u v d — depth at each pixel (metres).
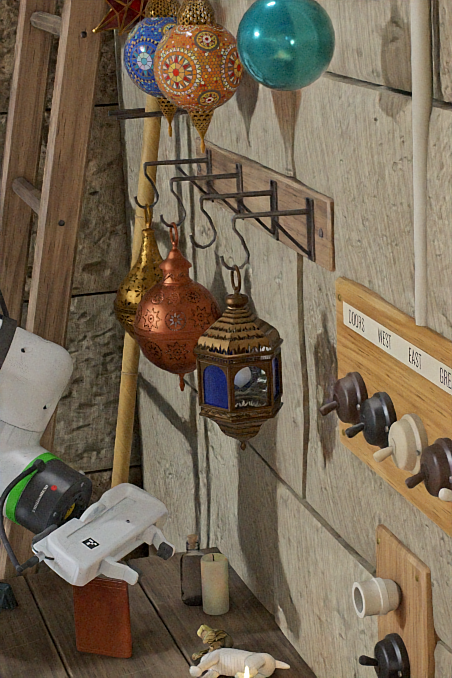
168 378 2.822
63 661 2.236
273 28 1.612
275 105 2.075
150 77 2.101
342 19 1.834
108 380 3.071
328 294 1.950
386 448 1.686
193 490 2.735
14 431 2.191
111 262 3.021
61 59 2.431
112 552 2.129
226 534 2.534
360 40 1.790
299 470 2.151
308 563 2.135
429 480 1.603
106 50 2.925
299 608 2.197
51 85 2.912
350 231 1.843
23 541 2.588
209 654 2.162
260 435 2.302
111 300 3.039
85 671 2.199
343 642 2.031
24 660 2.239
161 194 2.702
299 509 2.158
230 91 1.970
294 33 1.611
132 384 2.522
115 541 2.140
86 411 3.072
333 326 1.954
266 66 1.627
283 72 1.626
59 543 2.105
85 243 2.998
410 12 1.648
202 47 1.937
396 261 1.719
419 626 1.748
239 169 2.204
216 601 2.345
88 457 3.097
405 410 1.716
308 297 2.048
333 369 1.974
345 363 1.882
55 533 2.121
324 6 1.886
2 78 2.885
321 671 2.132
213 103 1.970
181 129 2.515
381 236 1.753
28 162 2.834
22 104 2.807
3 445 2.192
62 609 2.394
